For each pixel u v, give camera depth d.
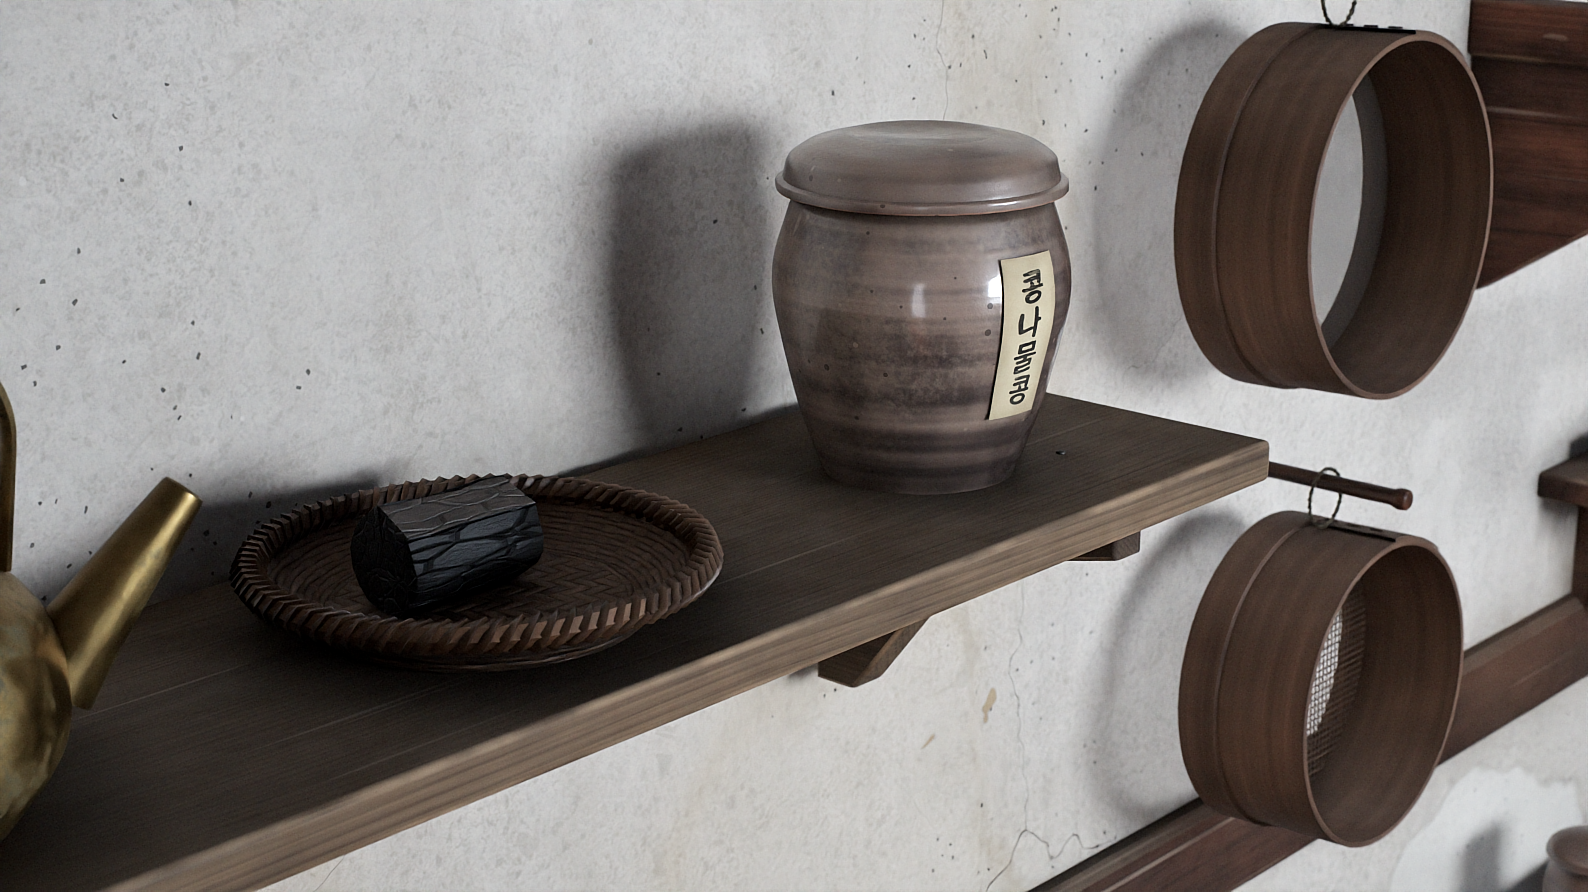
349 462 1.268
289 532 1.183
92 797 0.970
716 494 1.332
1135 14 1.693
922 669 1.656
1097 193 1.700
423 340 1.289
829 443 1.340
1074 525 1.297
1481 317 2.146
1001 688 1.726
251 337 1.210
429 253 1.281
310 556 1.189
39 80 1.101
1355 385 1.726
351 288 1.249
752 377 1.479
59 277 1.127
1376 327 1.791
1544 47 1.993
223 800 0.967
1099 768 1.837
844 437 1.327
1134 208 1.735
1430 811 2.254
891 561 1.229
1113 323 1.743
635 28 1.357
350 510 1.217
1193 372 1.830
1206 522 1.882
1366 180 1.791
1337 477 1.779
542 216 1.333
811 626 1.156
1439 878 2.293
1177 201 1.652
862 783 1.631
